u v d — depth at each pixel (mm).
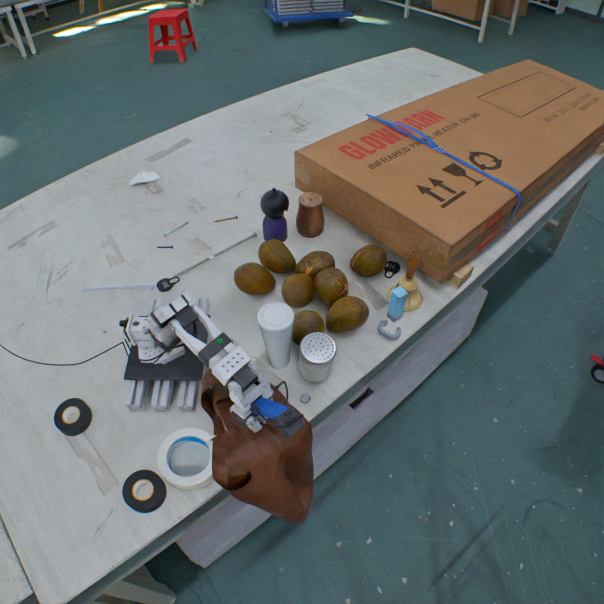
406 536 1324
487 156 1166
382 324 974
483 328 1873
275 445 798
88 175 1391
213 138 1521
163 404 824
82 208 1272
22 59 4487
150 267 1104
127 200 1291
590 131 1323
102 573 639
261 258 1053
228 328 981
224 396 823
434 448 1525
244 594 1205
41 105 3477
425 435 1559
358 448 1532
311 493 904
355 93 1771
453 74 1968
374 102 1715
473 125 1287
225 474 754
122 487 742
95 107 3347
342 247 1149
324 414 875
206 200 1282
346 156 1144
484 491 1412
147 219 1229
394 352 953
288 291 967
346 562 1273
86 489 735
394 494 1419
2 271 1101
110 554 661
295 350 944
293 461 824
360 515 1375
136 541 679
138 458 781
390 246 1076
